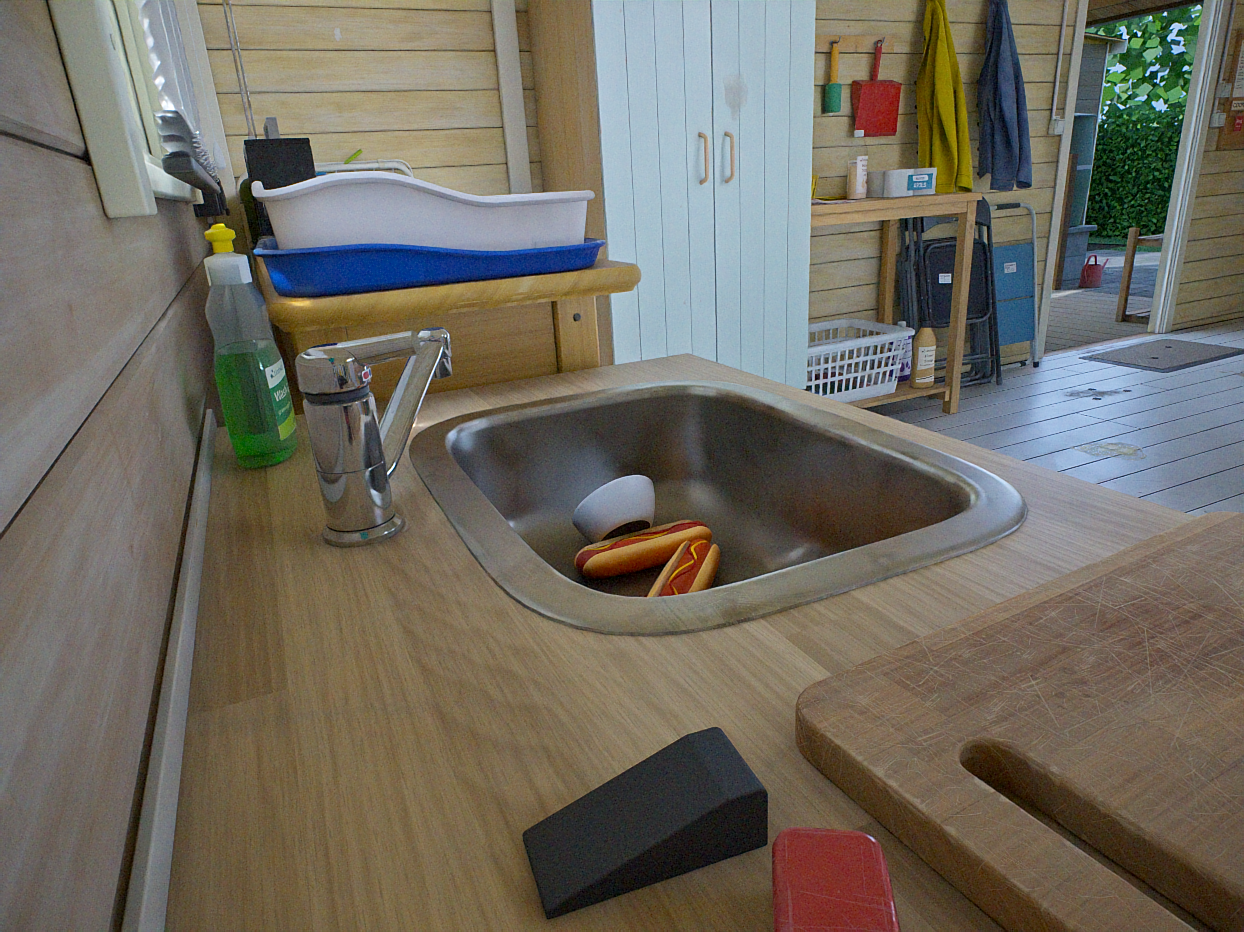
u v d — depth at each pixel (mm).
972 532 486
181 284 866
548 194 859
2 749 183
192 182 698
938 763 278
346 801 306
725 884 260
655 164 2367
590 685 368
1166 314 4447
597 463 866
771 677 365
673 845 258
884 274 3469
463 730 343
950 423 3174
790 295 2708
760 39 2392
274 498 629
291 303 778
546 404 835
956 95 3195
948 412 3289
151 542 404
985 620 363
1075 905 222
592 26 2187
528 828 281
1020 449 2840
